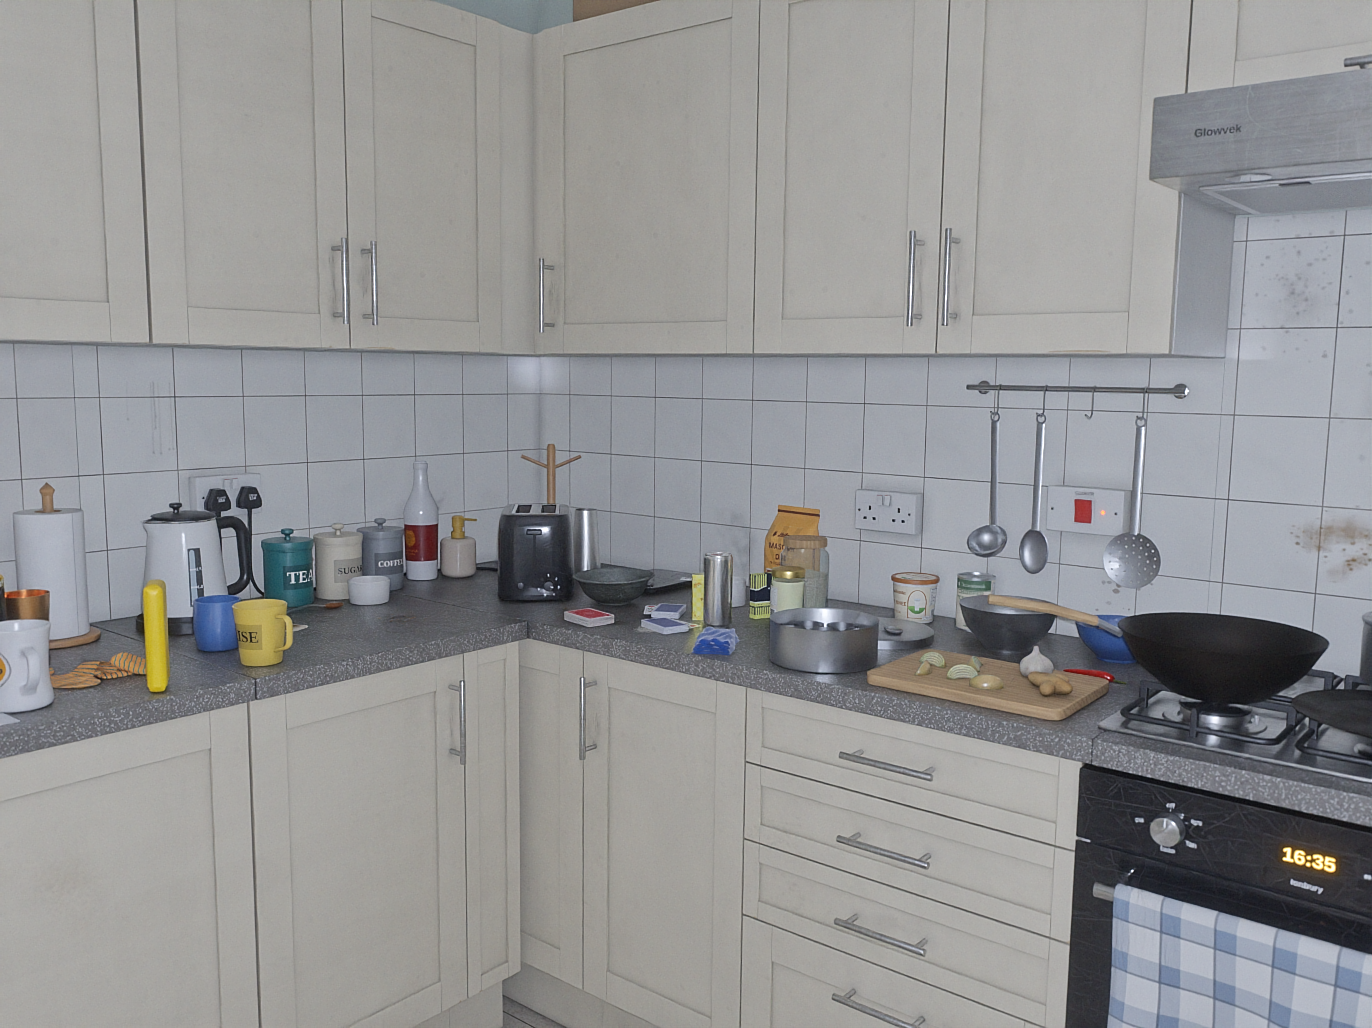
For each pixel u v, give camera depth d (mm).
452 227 2486
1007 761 1733
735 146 2280
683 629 2248
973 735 1737
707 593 2284
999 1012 1779
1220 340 2006
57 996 1712
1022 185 1927
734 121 2276
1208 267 1914
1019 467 2299
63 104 1863
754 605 2380
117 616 2312
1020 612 2220
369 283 2330
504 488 3077
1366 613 1783
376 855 2138
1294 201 1798
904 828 1863
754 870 2059
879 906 1906
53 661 1975
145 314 1989
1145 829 1588
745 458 2724
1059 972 1710
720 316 2348
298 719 1978
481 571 2907
